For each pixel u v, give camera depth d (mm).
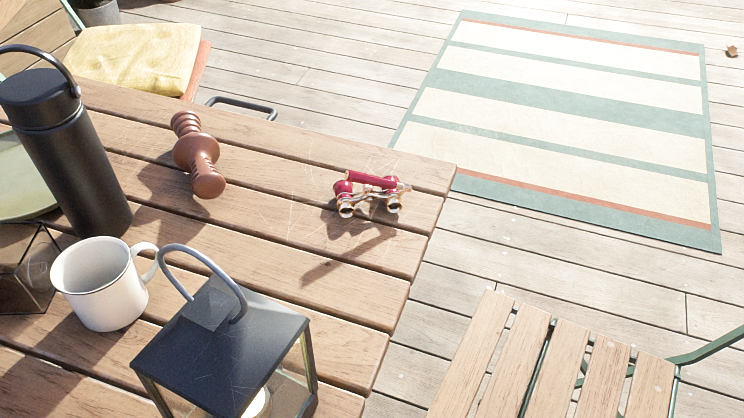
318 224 742
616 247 1678
